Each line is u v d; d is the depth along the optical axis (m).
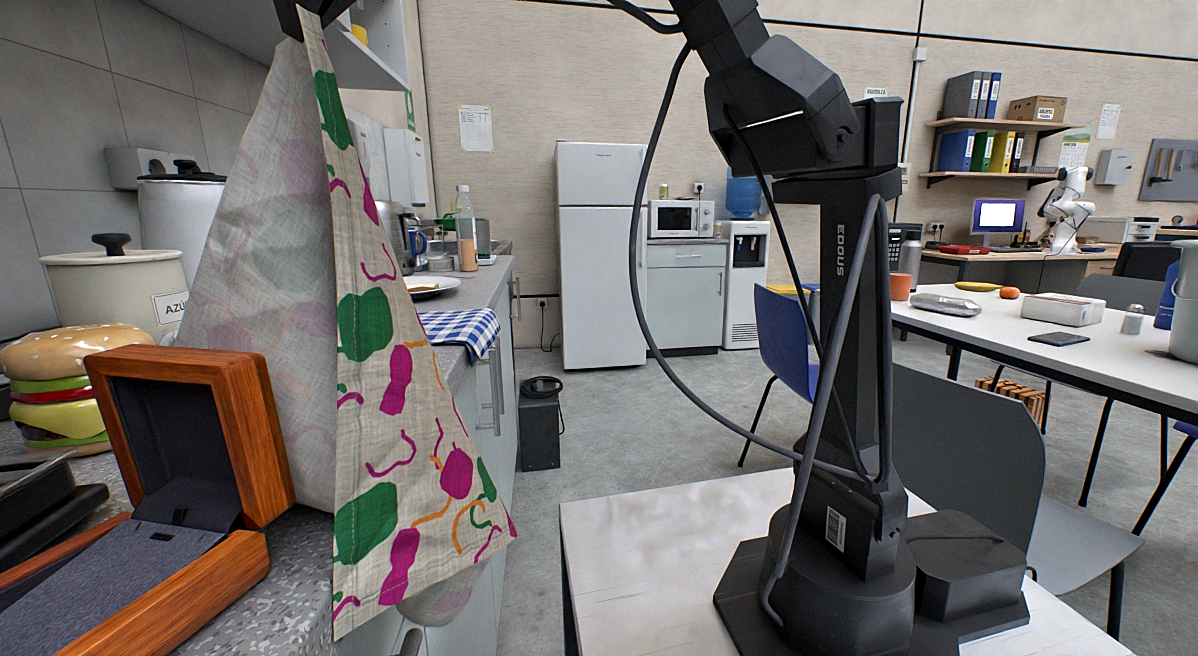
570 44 3.143
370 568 0.244
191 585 0.193
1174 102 4.258
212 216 0.636
